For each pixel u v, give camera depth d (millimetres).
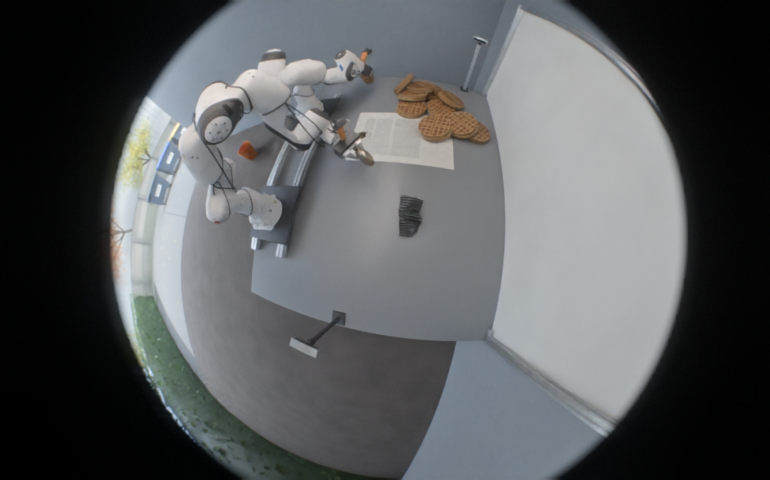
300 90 540
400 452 1047
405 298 660
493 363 731
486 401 602
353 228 704
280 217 668
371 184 734
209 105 95
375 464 932
